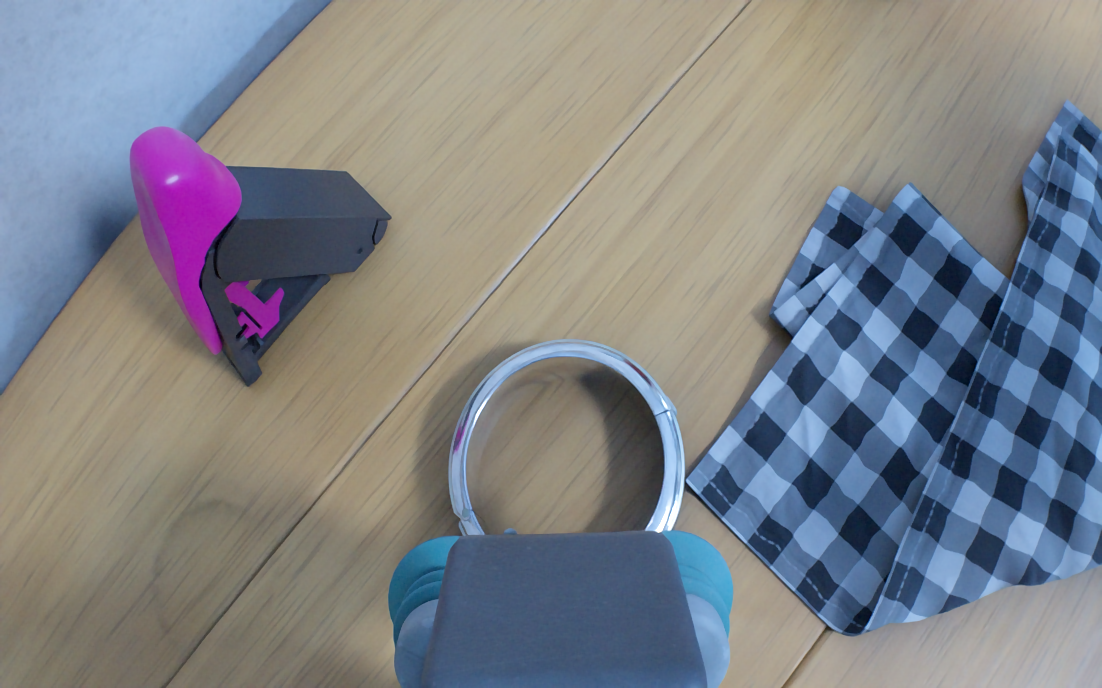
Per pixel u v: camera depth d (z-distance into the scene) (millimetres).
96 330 311
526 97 317
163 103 332
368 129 322
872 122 295
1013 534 224
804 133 297
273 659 259
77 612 272
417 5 341
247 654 260
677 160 300
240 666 259
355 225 286
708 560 183
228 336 264
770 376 264
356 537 269
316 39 343
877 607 229
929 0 312
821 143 295
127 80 308
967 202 280
